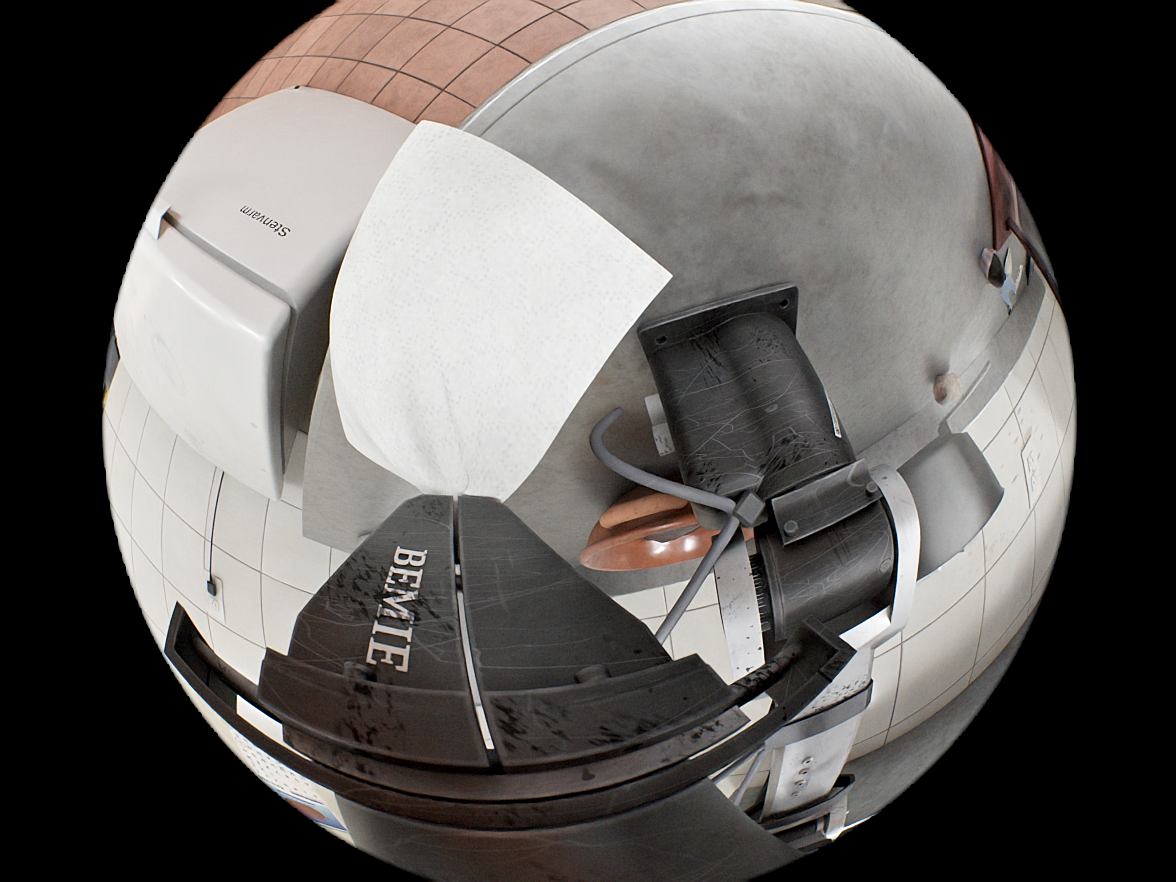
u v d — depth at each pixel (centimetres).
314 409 17.1
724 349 14.5
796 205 9.8
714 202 10.2
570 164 8.8
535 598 5.9
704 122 7.2
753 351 13.5
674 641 46.2
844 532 8.7
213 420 17.9
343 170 25.0
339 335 9.2
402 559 5.9
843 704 5.7
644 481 12.0
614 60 5.0
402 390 9.7
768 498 11.1
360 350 9.3
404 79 32.6
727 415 13.1
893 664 16.5
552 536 43.8
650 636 5.3
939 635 11.4
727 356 14.3
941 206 5.2
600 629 5.3
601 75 5.7
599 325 10.6
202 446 21.2
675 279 13.5
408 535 6.8
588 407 20.6
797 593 8.7
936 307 13.1
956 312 12.7
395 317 9.5
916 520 6.7
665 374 15.4
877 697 14.6
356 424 11.0
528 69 5.2
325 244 21.7
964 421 20.8
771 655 10.0
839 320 15.5
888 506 7.9
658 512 25.3
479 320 10.6
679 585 50.9
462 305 10.4
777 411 11.8
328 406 17.1
